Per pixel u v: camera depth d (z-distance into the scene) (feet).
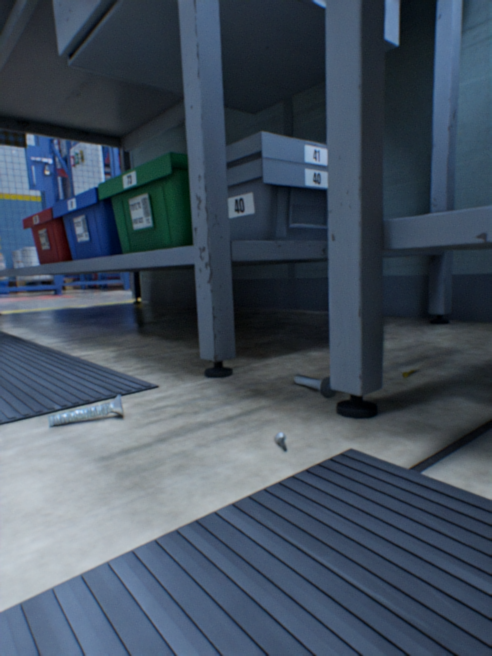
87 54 2.924
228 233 2.039
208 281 2.008
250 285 5.723
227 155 2.853
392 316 4.163
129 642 0.600
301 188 2.927
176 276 7.181
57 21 2.963
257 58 3.072
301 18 2.615
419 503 0.905
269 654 0.571
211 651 0.585
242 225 2.954
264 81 3.447
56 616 0.658
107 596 0.686
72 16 2.764
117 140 7.357
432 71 3.627
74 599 0.683
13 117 6.316
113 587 0.710
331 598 0.663
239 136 5.555
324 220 3.131
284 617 0.628
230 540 0.808
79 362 2.561
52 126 6.702
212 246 1.987
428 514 0.873
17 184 18.920
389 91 3.932
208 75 1.902
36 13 3.892
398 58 3.835
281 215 2.845
